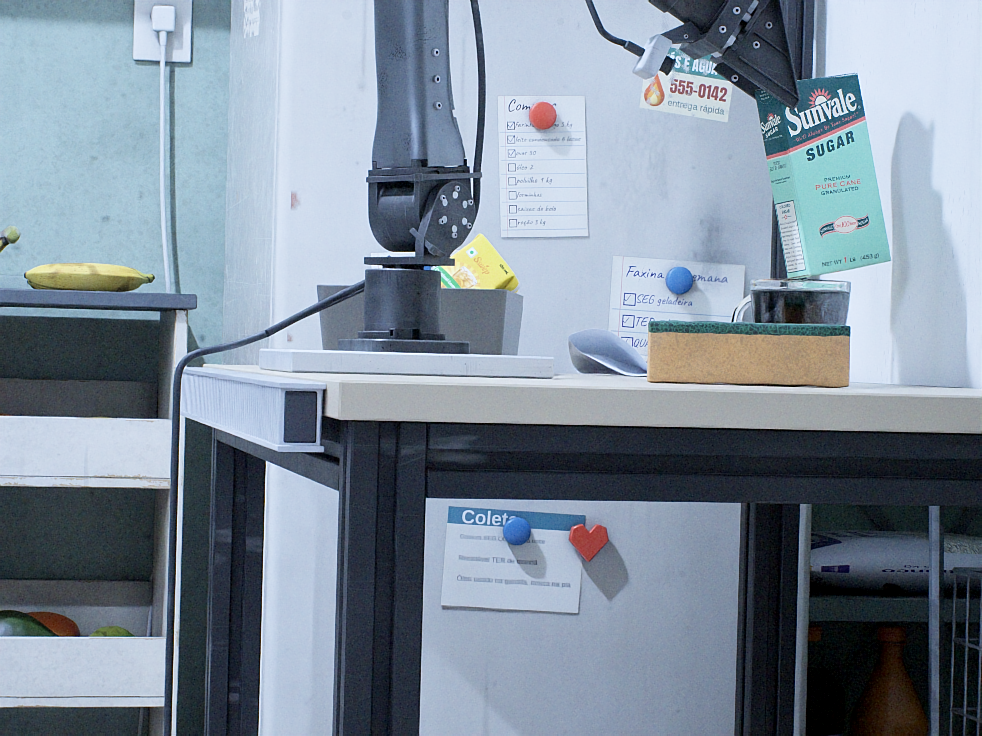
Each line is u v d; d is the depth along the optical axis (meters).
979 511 3.411
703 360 1.789
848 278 2.377
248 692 2.336
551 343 2.588
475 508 2.573
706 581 2.628
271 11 2.660
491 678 2.580
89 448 2.861
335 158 2.548
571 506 2.595
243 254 2.904
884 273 2.302
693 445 1.546
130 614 3.158
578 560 2.596
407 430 1.507
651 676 2.614
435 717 2.568
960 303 2.126
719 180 2.625
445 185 1.916
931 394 1.574
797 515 2.450
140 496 3.190
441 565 2.567
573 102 2.589
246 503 2.334
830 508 3.379
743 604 2.471
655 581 2.614
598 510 2.601
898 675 3.219
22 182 3.156
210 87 3.202
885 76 2.313
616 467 1.546
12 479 2.844
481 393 1.506
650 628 2.614
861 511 3.388
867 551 3.123
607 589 2.604
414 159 1.929
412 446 1.508
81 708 3.179
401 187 1.933
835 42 2.424
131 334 3.186
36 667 2.852
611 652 2.605
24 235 3.157
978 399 1.575
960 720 3.421
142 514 3.191
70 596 3.143
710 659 2.630
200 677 3.209
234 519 2.342
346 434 1.529
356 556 1.501
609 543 2.603
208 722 2.332
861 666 3.379
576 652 2.598
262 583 2.339
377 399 1.492
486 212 2.572
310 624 2.550
